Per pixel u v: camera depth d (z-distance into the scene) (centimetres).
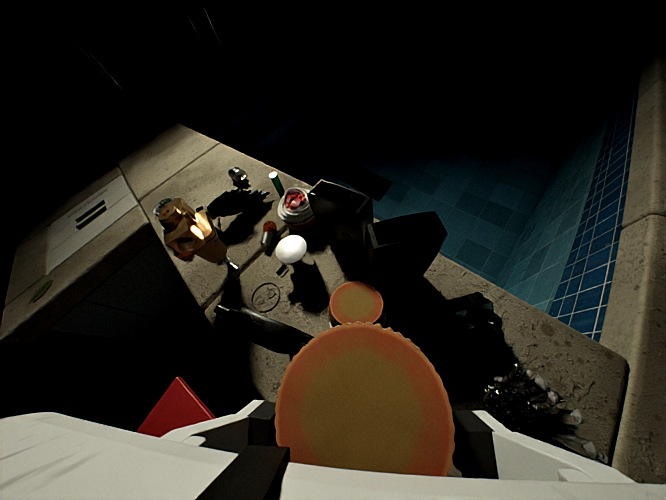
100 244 41.9
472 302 19.7
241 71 153.4
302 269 26.5
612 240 30.3
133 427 92.7
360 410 5.5
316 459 5.1
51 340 131.1
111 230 43.9
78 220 51.6
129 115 102.9
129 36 251.4
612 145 46.8
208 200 42.2
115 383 106.6
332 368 6.3
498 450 5.1
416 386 5.6
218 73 142.9
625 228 26.7
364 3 195.1
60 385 111.3
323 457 5.1
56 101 234.1
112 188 56.2
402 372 5.9
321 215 23.7
